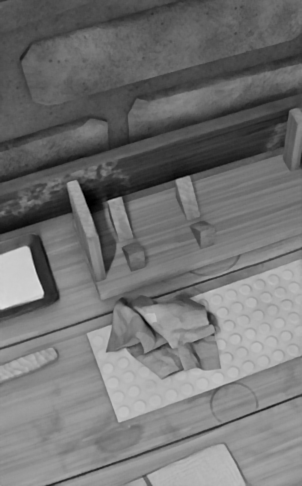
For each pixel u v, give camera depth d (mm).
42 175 1073
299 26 1056
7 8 878
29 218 1121
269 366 981
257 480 899
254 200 1118
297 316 1020
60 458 930
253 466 910
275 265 1071
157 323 951
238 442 928
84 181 1097
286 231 1084
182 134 1101
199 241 1065
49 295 1062
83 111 1075
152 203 1126
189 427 944
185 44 1012
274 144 1181
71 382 988
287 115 1134
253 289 1048
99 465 922
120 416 954
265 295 1041
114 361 998
